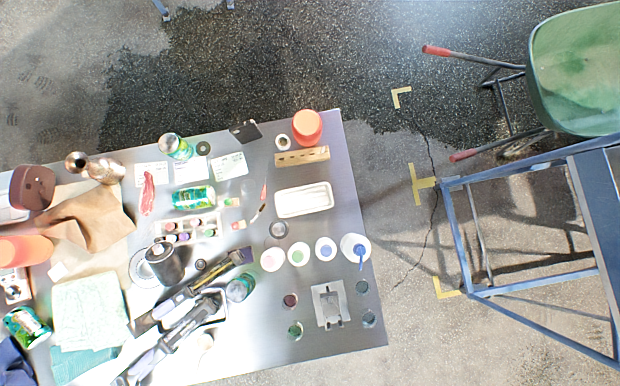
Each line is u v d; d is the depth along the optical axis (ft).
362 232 3.159
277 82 6.282
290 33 6.404
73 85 6.325
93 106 6.268
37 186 3.014
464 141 6.096
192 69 6.336
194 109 6.236
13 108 6.282
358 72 6.288
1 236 3.101
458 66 6.278
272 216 3.189
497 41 6.331
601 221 2.570
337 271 3.117
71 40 6.441
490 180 6.000
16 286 3.052
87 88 6.314
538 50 4.930
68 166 2.786
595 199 2.586
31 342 2.871
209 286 3.114
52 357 3.047
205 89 6.283
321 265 3.125
